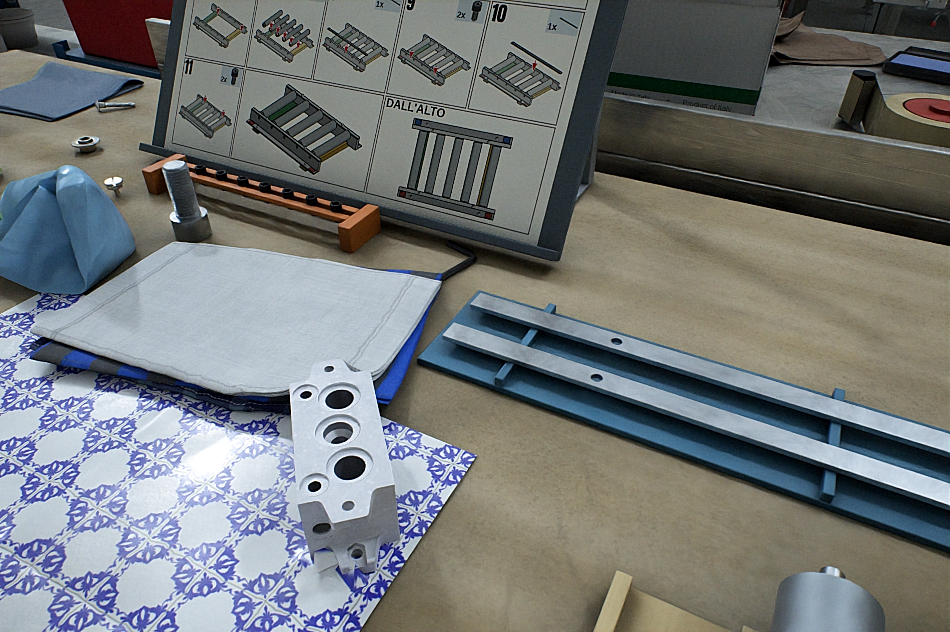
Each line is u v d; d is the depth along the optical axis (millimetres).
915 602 307
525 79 526
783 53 980
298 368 414
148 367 409
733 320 479
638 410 399
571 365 415
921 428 373
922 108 679
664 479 363
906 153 588
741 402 405
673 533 336
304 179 617
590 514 345
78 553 323
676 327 472
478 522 341
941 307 493
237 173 632
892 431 371
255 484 357
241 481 359
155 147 671
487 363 432
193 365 408
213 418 396
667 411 384
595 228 586
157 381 408
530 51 523
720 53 731
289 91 618
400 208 579
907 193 605
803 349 453
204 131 662
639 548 329
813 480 357
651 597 300
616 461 373
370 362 419
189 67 664
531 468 369
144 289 484
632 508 348
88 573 314
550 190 524
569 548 329
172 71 674
